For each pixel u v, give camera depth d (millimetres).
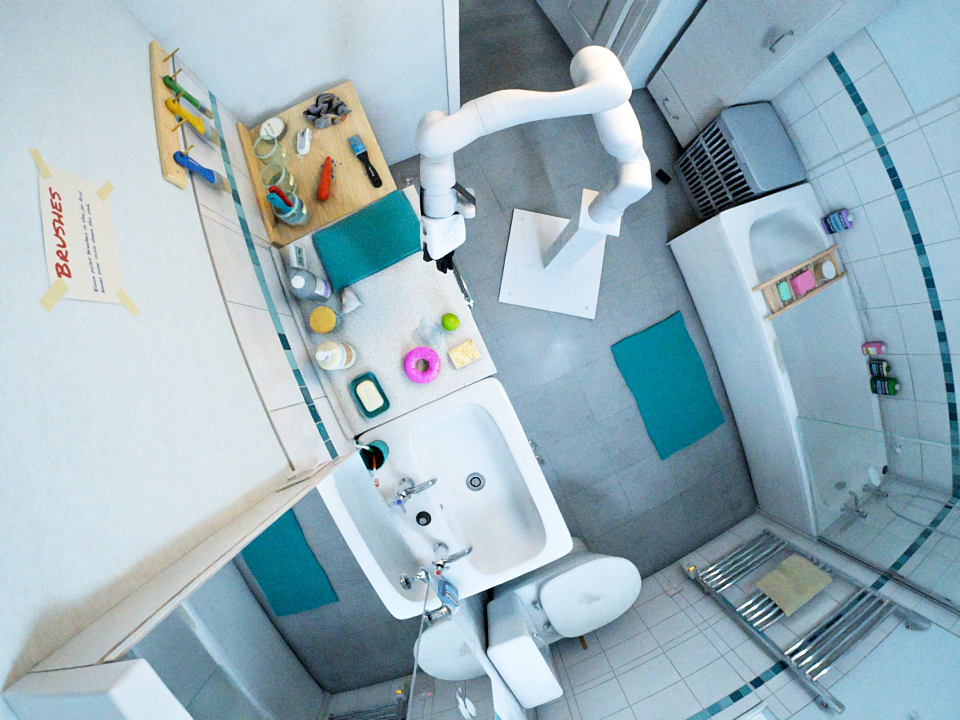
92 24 342
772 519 2035
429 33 1108
